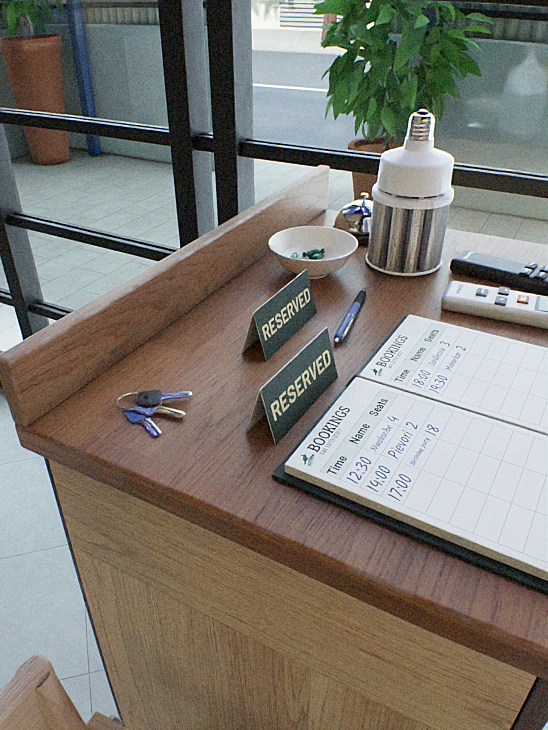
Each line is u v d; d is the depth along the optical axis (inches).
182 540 20.49
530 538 16.00
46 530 68.44
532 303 26.50
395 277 30.63
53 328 21.14
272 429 19.71
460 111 145.71
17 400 20.22
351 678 19.47
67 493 22.94
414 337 24.83
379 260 30.78
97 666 54.93
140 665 27.68
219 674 24.07
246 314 27.58
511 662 14.57
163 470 19.01
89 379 22.99
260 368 23.80
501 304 26.39
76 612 59.65
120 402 22.03
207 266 28.25
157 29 174.56
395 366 23.05
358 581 15.93
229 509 17.61
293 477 18.46
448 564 15.95
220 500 17.91
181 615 23.18
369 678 18.97
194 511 18.20
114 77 189.99
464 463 18.42
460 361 23.29
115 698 31.78
